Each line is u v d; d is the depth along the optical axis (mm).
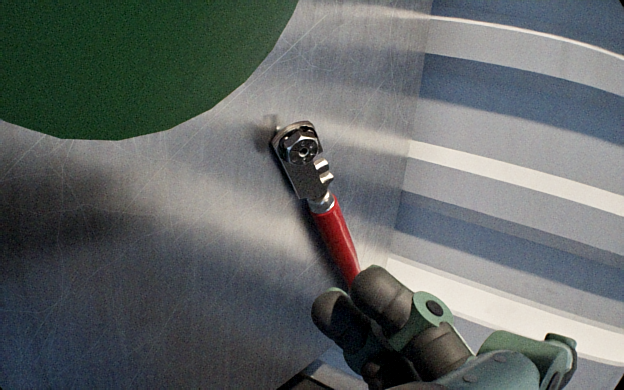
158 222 116
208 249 136
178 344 134
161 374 131
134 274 113
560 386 69
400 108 230
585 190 218
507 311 249
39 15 52
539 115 230
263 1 76
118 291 109
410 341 96
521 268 249
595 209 212
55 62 60
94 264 101
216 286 143
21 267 83
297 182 159
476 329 251
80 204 94
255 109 137
